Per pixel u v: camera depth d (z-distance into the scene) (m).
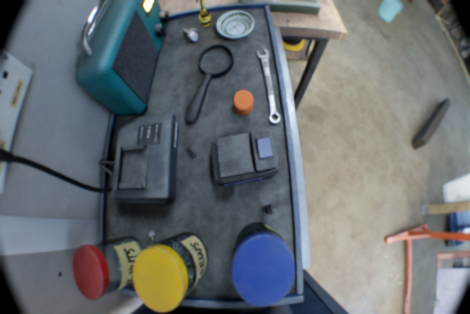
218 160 0.265
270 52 0.358
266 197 0.291
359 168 1.253
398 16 1.694
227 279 0.264
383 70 1.458
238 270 0.161
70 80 0.221
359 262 1.091
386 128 1.313
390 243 1.093
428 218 1.089
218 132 0.322
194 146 0.318
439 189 1.132
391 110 1.350
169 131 0.282
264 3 0.385
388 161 1.246
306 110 1.388
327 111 1.377
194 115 0.315
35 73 0.147
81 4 0.209
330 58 1.503
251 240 0.167
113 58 0.211
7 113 0.093
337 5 1.708
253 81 0.342
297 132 0.358
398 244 1.081
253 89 0.338
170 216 0.293
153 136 0.277
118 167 0.256
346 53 1.515
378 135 1.303
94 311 0.225
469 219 0.901
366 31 1.595
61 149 0.210
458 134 1.233
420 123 1.301
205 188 0.300
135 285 0.160
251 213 0.287
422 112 1.328
